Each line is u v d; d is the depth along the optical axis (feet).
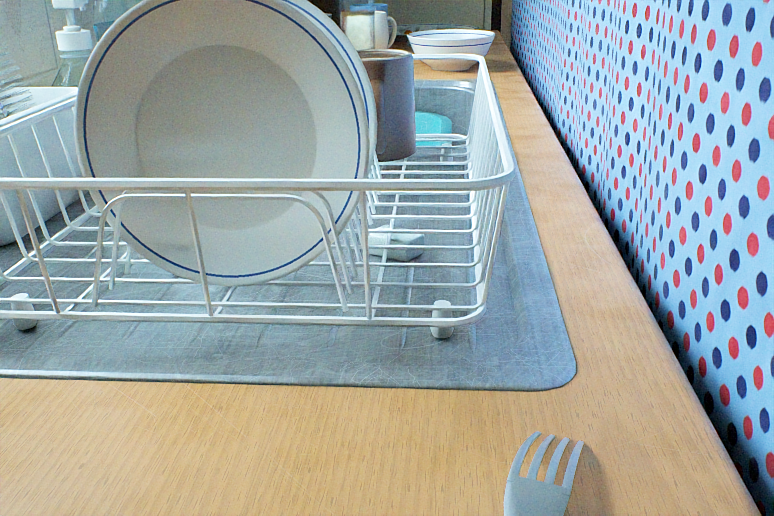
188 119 1.449
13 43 2.688
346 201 1.431
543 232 1.918
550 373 1.272
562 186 2.277
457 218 1.855
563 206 2.104
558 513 0.933
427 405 1.208
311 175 1.459
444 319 1.341
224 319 1.369
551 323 1.438
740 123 1.342
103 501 1.012
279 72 1.410
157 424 1.174
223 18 1.367
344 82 1.369
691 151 1.575
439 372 1.282
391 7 6.434
